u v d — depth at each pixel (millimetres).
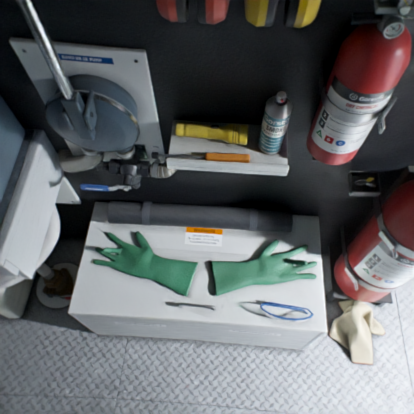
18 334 1522
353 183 1115
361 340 1453
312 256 1289
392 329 1530
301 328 1189
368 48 643
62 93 742
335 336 1501
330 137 806
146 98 896
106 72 839
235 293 1234
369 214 1314
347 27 725
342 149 826
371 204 1271
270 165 888
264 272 1240
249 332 1292
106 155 1109
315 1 607
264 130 860
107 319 1264
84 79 840
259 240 1313
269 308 1214
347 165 1086
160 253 1292
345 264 1370
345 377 1456
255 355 1484
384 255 1136
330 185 1184
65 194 1333
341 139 799
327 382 1448
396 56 643
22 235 980
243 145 934
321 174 1133
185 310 1211
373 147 1013
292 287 1242
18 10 751
